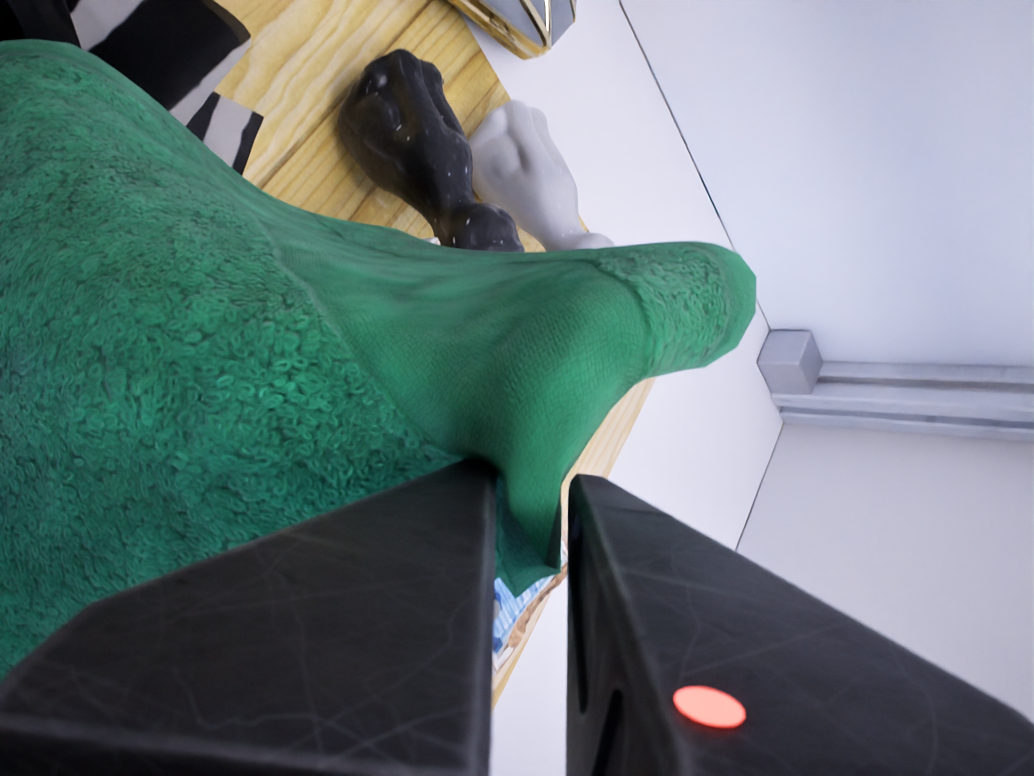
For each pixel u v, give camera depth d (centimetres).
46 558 12.3
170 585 5.4
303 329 10.8
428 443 10.2
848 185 52.5
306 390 10.5
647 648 5.5
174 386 10.9
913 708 5.1
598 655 6.5
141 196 13.4
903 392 61.1
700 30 48.7
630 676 5.3
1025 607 50.5
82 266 12.1
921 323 58.8
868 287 58.6
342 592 5.7
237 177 19.8
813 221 56.2
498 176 37.1
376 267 13.3
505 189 37.0
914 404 60.1
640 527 8.1
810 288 61.4
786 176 54.3
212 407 10.8
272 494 10.8
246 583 5.6
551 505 8.7
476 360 9.9
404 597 5.8
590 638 7.5
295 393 10.6
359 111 32.2
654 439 54.6
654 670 5.2
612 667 5.9
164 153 15.8
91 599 12.4
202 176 16.0
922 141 47.5
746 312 11.5
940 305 56.7
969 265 52.8
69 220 12.9
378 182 32.9
